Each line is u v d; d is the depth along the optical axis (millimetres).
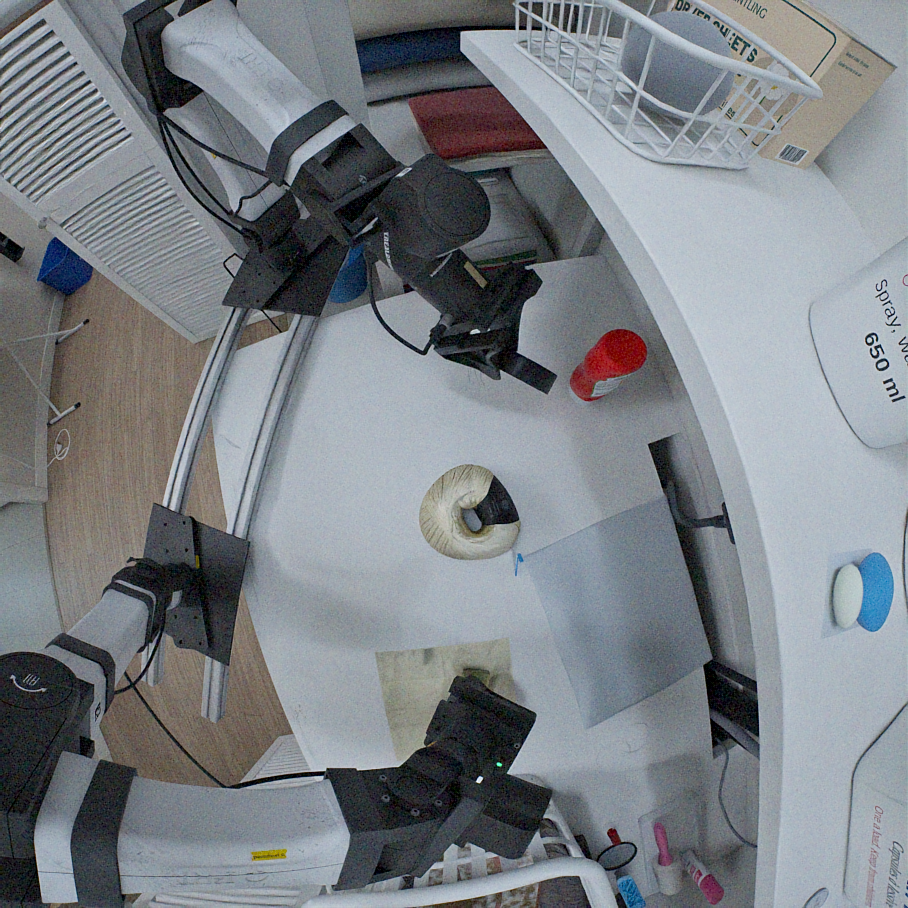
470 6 280
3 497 1086
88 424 1474
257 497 491
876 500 113
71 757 86
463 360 399
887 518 111
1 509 1373
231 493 504
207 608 437
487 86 435
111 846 61
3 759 55
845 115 101
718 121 110
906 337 74
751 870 290
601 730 436
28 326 1337
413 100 395
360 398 529
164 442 1452
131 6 292
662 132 148
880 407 97
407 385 533
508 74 165
